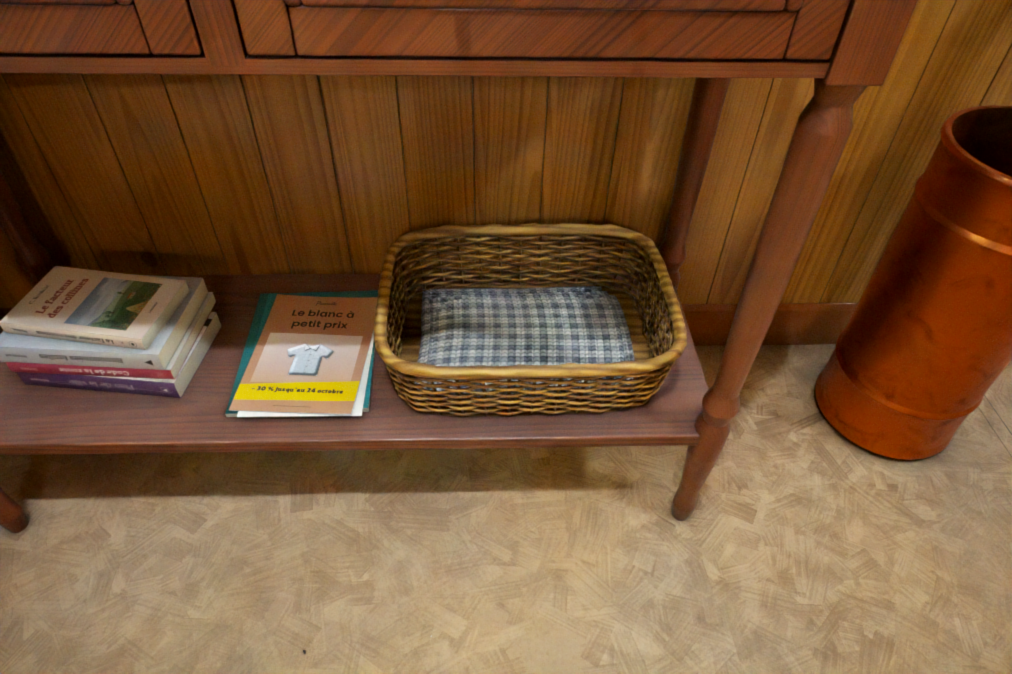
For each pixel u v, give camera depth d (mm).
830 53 488
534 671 806
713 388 774
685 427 825
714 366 1167
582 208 998
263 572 887
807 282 1113
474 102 879
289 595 866
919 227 842
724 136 924
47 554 898
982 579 900
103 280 861
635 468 1014
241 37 471
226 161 926
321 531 930
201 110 875
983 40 843
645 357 899
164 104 867
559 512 959
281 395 836
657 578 892
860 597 879
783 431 1070
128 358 801
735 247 1058
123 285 855
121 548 906
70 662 803
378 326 795
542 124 903
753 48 483
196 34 467
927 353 891
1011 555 926
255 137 903
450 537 928
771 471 1016
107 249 1022
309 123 892
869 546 931
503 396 791
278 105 873
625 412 839
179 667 801
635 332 933
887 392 961
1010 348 867
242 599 861
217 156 921
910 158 957
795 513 965
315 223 1002
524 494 979
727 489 992
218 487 976
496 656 817
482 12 460
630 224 1021
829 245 1061
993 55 857
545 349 854
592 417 833
